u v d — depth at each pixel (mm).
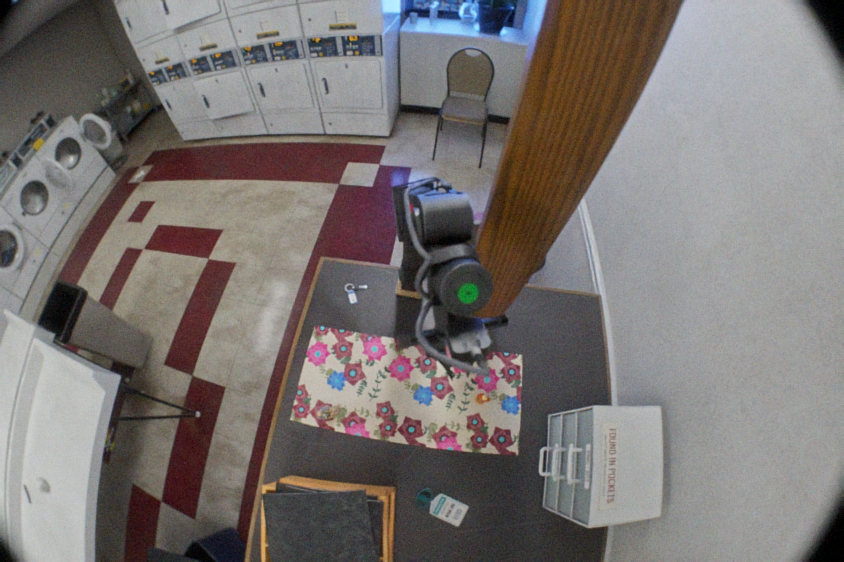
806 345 226
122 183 2704
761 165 333
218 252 2156
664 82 616
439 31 2236
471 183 2512
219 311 1908
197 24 1706
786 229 286
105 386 824
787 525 137
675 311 607
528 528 627
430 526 641
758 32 233
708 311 492
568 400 801
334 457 729
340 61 2109
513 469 712
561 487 608
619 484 472
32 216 1664
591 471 544
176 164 2779
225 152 2815
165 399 1577
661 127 665
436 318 412
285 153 2743
